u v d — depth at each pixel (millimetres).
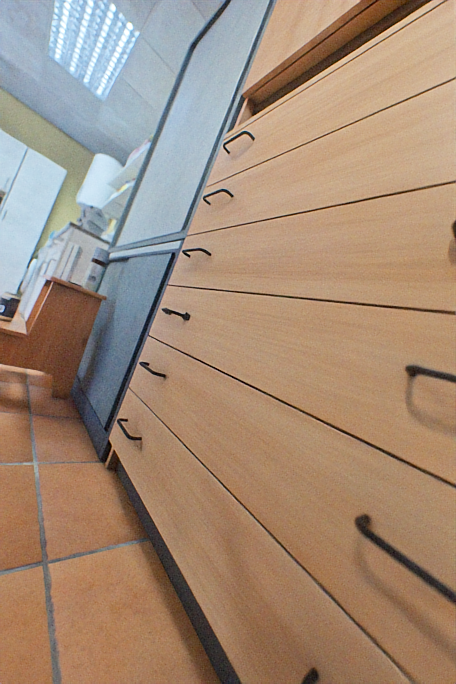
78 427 944
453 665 208
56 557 466
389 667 232
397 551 228
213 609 369
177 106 1486
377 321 327
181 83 1582
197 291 659
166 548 531
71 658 345
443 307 283
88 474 714
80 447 826
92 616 399
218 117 944
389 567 252
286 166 552
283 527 334
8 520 501
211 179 797
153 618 426
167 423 582
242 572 355
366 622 252
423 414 268
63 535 512
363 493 284
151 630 408
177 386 597
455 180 313
